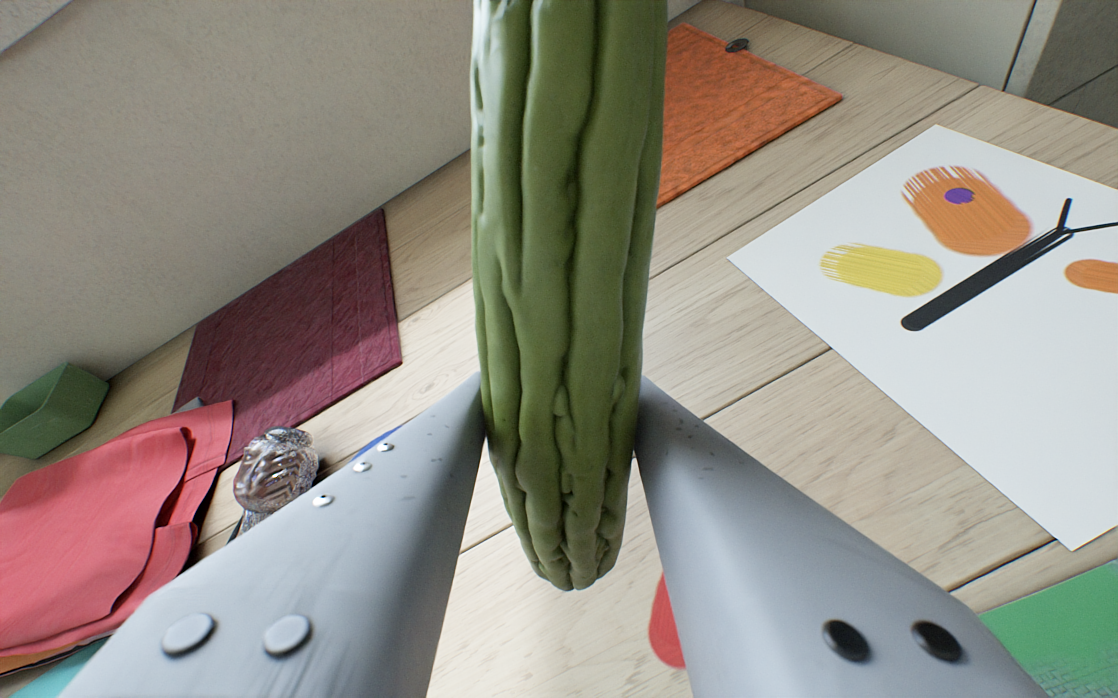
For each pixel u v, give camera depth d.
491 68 0.066
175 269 0.638
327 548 0.059
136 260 0.614
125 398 0.652
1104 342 0.240
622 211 0.073
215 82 0.517
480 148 0.073
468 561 0.314
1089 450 0.220
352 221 0.675
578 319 0.080
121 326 0.667
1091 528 0.205
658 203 0.429
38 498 0.525
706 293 0.358
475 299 0.089
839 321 0.303
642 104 0.068
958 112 0.357
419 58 0.566
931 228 0.313
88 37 0.461
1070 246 0.272
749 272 0.352
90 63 0.474
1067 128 0.315
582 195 0.072
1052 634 0.191
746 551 0.062
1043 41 0.358
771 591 0.056
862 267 0.317
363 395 0.452
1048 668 0.186
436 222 0.579
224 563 0.057
